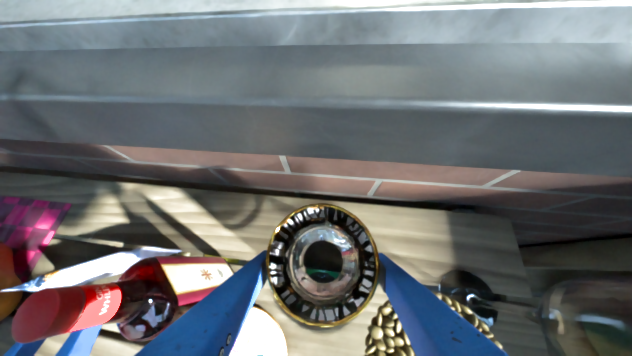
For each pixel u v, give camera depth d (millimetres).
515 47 79
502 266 223
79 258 272
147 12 90
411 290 83
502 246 232
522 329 199
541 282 505
